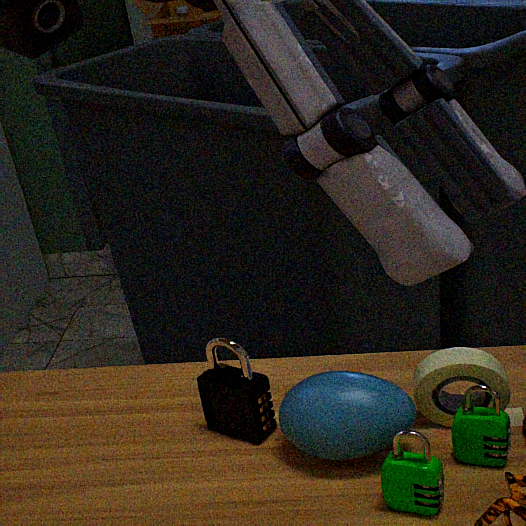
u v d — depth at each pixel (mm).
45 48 284
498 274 1362
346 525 505
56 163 2382
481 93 1182
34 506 548
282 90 201
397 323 1190
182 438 594
